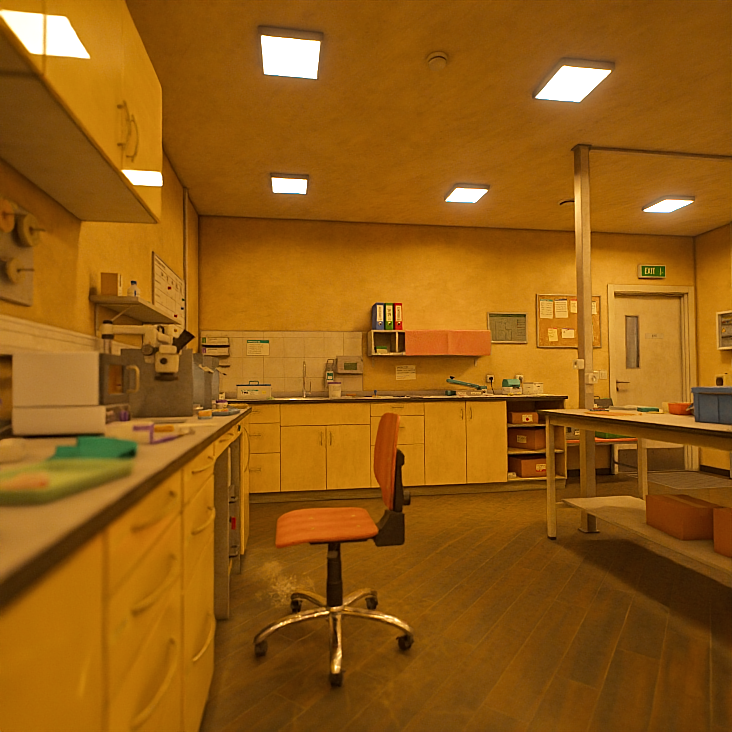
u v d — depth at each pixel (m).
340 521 1.943
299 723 1.461
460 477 4.372
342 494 4.263
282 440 4.135
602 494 4.339
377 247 4.911
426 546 3.016
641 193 4.204
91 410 1.350
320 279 4.813
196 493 1.298
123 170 1.567
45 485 0.657
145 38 2.262
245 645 1.898
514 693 1.592
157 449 1.093
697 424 2.089
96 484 0.697
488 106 2.849
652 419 2.370
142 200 1.783
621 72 2.544
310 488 4.161
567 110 2.899
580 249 3.311
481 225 5.030
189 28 2.200
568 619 2.080
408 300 4.948
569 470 5.162
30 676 0.455
